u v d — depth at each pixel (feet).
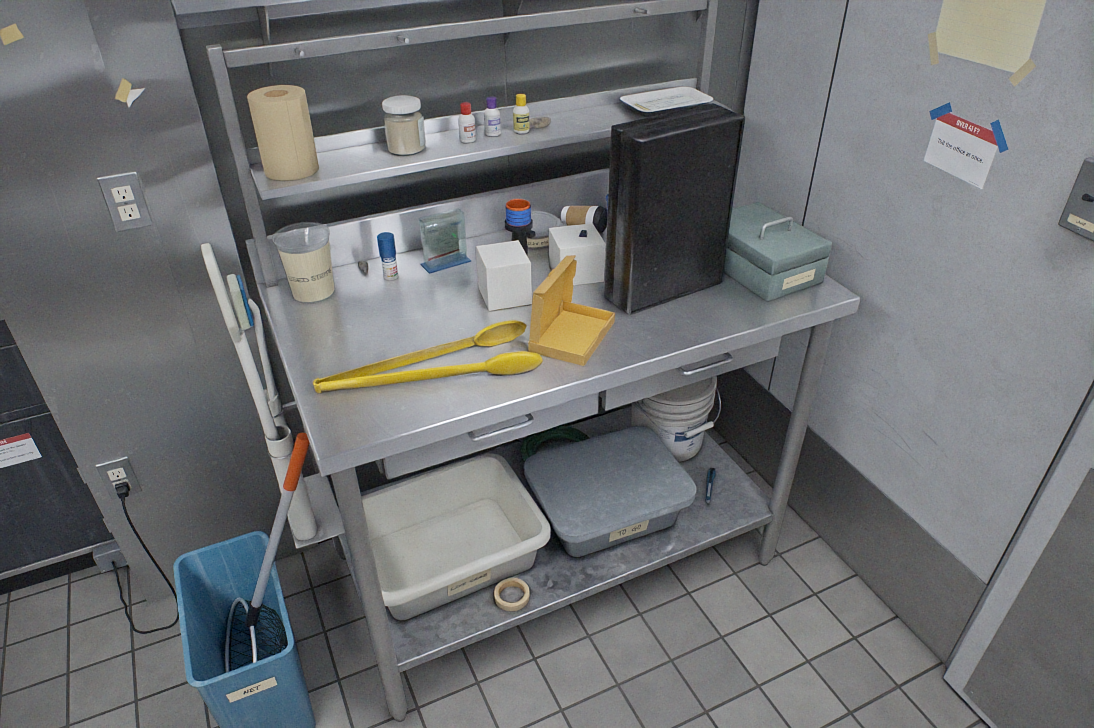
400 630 5.859
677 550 6.467
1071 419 4.798
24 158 4.629
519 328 4.994
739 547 7.409
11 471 6.243
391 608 5.775
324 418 4.389
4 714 6.051
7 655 6.474
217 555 6.047
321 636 6.642
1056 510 4.895
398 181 5.905
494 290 5.193
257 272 5.529
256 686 5.326
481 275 5.304
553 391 4.600
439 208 5.881
